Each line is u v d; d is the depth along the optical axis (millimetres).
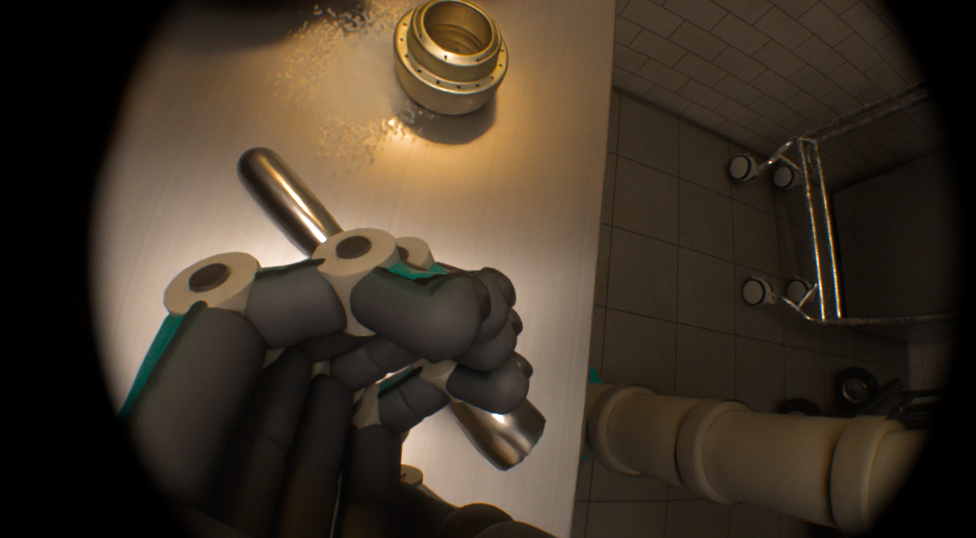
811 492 315
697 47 1305
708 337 1416
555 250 246
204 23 200
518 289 231
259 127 199
